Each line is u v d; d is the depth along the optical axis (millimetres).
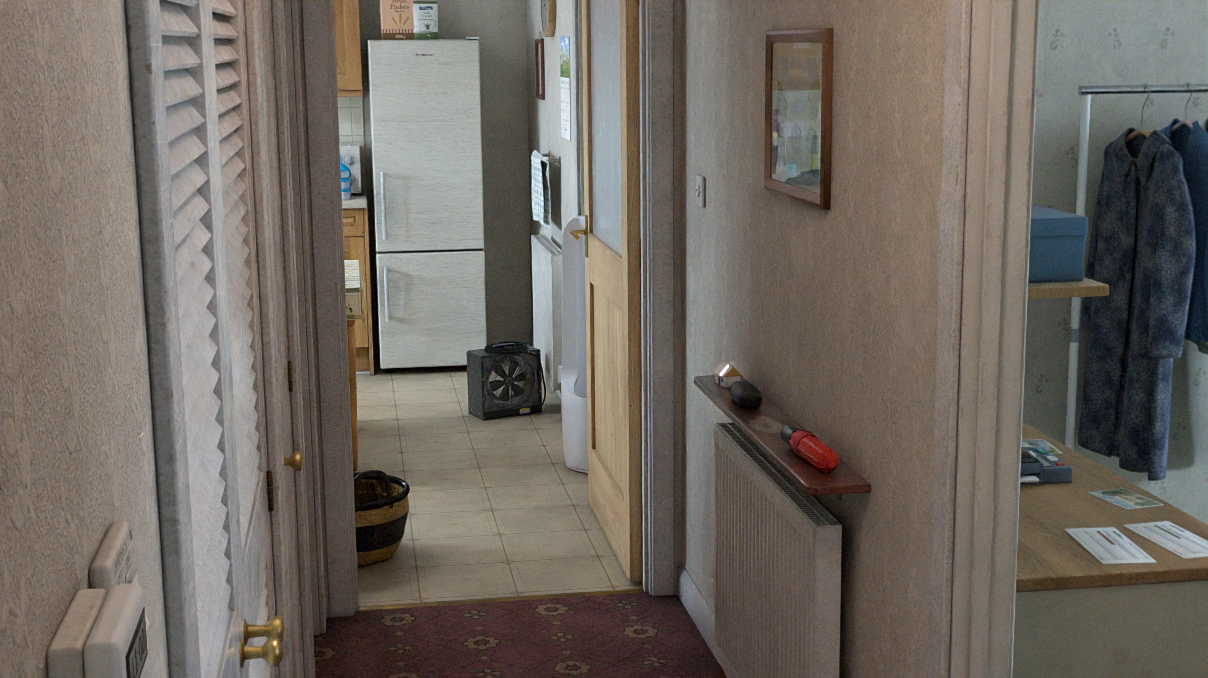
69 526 800
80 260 863
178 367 1163
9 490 669
